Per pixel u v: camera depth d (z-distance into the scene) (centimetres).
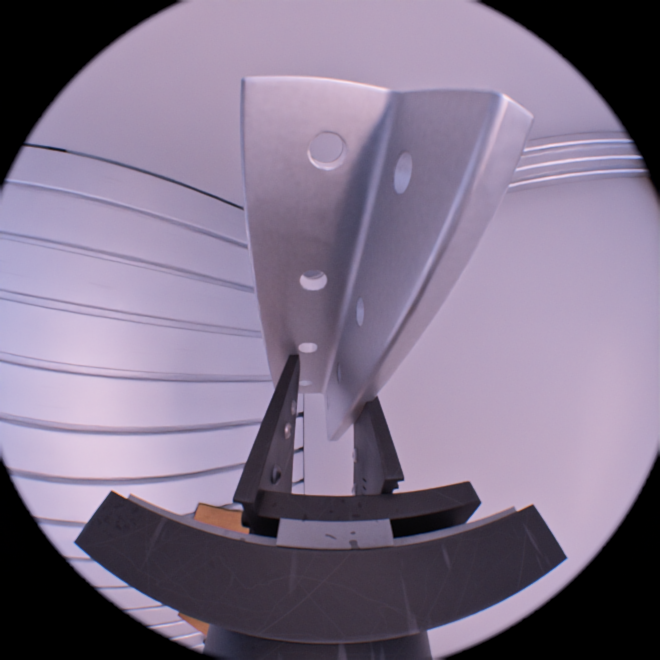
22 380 7.7
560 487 10.7
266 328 9.0
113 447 14.6
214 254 26.7
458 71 8.9
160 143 15.6
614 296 10.1
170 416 20.5
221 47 7.4
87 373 14.7
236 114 14.7
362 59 9.7
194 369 23.6
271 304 7.9
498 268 19.3
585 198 11.6
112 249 16.8
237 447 26.0
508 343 18.0
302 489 32.7
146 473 16.6
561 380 13.7
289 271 6.9
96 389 14.6
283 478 6.5
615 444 7.6
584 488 8.6
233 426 26.8
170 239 22.2
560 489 10.6
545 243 15.7
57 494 7.1
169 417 20.3
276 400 7.0
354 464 8.6
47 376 10.3
